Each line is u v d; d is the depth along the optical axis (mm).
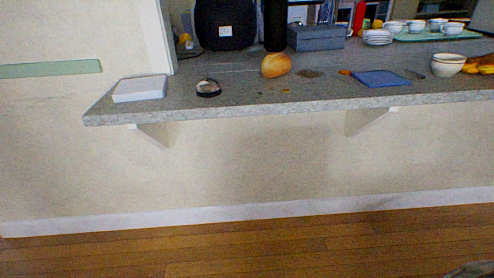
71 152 1271
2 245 1512
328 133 1294
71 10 942
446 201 1592
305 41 1280
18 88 1086
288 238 1463
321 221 1552
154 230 1553
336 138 1313
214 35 1287
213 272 1314
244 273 1303
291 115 1227
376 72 971
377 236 1448
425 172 1473
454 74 913
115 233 1547
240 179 1425
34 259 1424
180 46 1551
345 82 925
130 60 1049
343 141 1325
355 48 1320
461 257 1322
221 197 1491
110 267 1363
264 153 1339
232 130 1254
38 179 1349
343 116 1246
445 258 1322
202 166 1362
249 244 1442
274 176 1427
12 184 1357
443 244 1388
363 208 1585
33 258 1430
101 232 1558
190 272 1320
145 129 948
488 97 830
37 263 1403
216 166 1367
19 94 1100
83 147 1259
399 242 1410
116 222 1532
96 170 1338
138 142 1261
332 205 1555
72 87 1096
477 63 907
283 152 1342
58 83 1084
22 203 1432
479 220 1507
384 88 862
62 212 1486
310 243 1430
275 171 1408
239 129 1253
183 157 1324
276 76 984
